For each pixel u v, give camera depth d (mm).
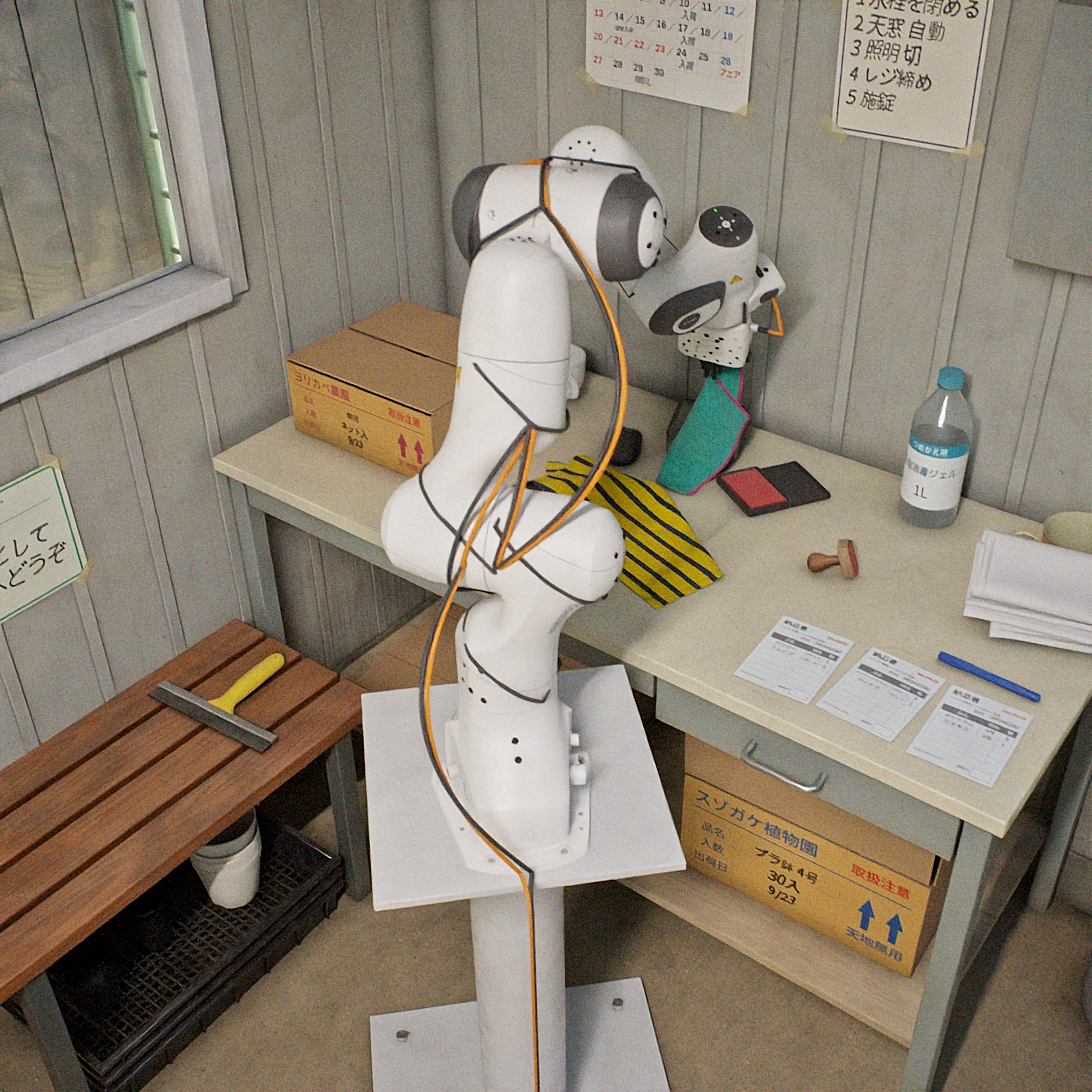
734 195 2032
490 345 1222
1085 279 1755
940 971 1654
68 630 2062
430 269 2468
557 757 1420
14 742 2052
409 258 2409
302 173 2128
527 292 1208
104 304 1964
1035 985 2142
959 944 1610
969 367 1922
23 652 2006
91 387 1939
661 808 1473
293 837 2268
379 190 2285
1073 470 1896
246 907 2295
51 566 1986
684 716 1723
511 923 1589
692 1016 2102
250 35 1952
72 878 1821
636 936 2233
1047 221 1657
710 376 1946
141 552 2129
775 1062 2032
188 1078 2022
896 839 1799
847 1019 2094
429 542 1297
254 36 1959
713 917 2033
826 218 1952
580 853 1413
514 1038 1723
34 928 1734
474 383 1241
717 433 1991
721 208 1627
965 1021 2088
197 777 1963
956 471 1880
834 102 1853
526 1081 1779
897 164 1844
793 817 1908
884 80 1793
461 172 2363
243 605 2364
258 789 1944
